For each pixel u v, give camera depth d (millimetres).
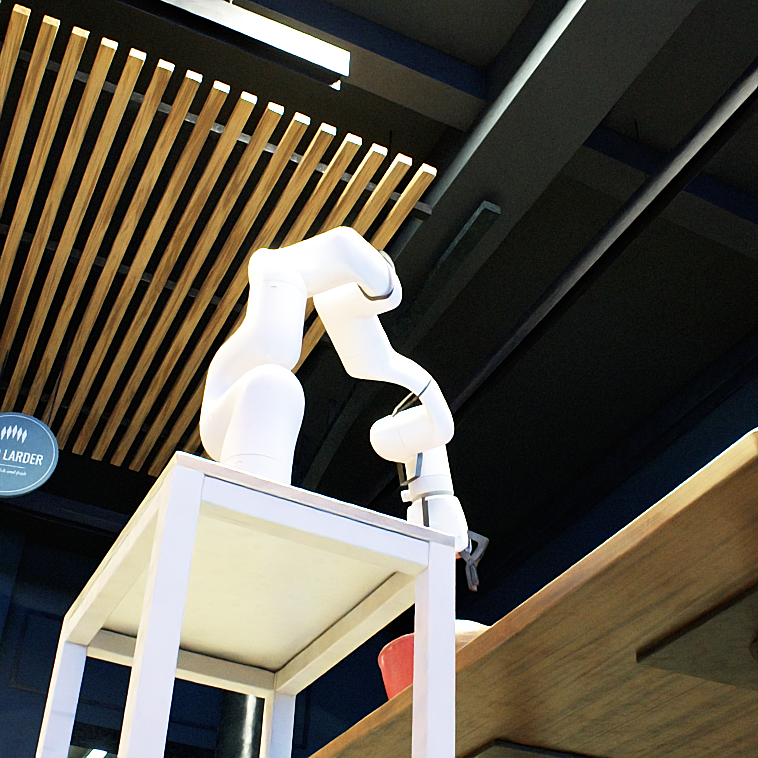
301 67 3036
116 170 3399
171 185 3445
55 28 2982
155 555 1067
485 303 4417
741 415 4440
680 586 1201
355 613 1352
